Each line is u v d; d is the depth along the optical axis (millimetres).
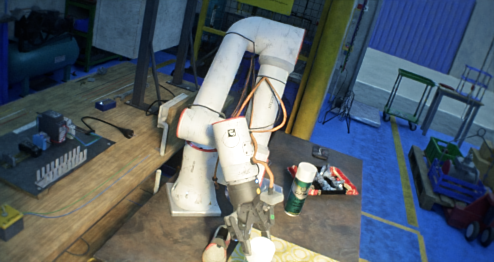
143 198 2117
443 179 3247
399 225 2887
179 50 1944
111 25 1526
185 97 1464
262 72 1153
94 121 1450
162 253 1007
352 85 5542
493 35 10606
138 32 1513
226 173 848
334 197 1487
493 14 10392
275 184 1473
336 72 5629
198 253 1041
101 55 4452
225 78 1041
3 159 1032
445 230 2967
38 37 3339
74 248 1651
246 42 1149
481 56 10947
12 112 1351
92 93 1679
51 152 1152
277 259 1092
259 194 853
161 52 5637
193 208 1174
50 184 1014
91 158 1182
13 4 3291
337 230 1292
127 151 1316
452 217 2994
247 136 856
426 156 4015
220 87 1020
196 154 1111
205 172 1131
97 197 1054
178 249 1036
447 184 3172
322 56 2446
